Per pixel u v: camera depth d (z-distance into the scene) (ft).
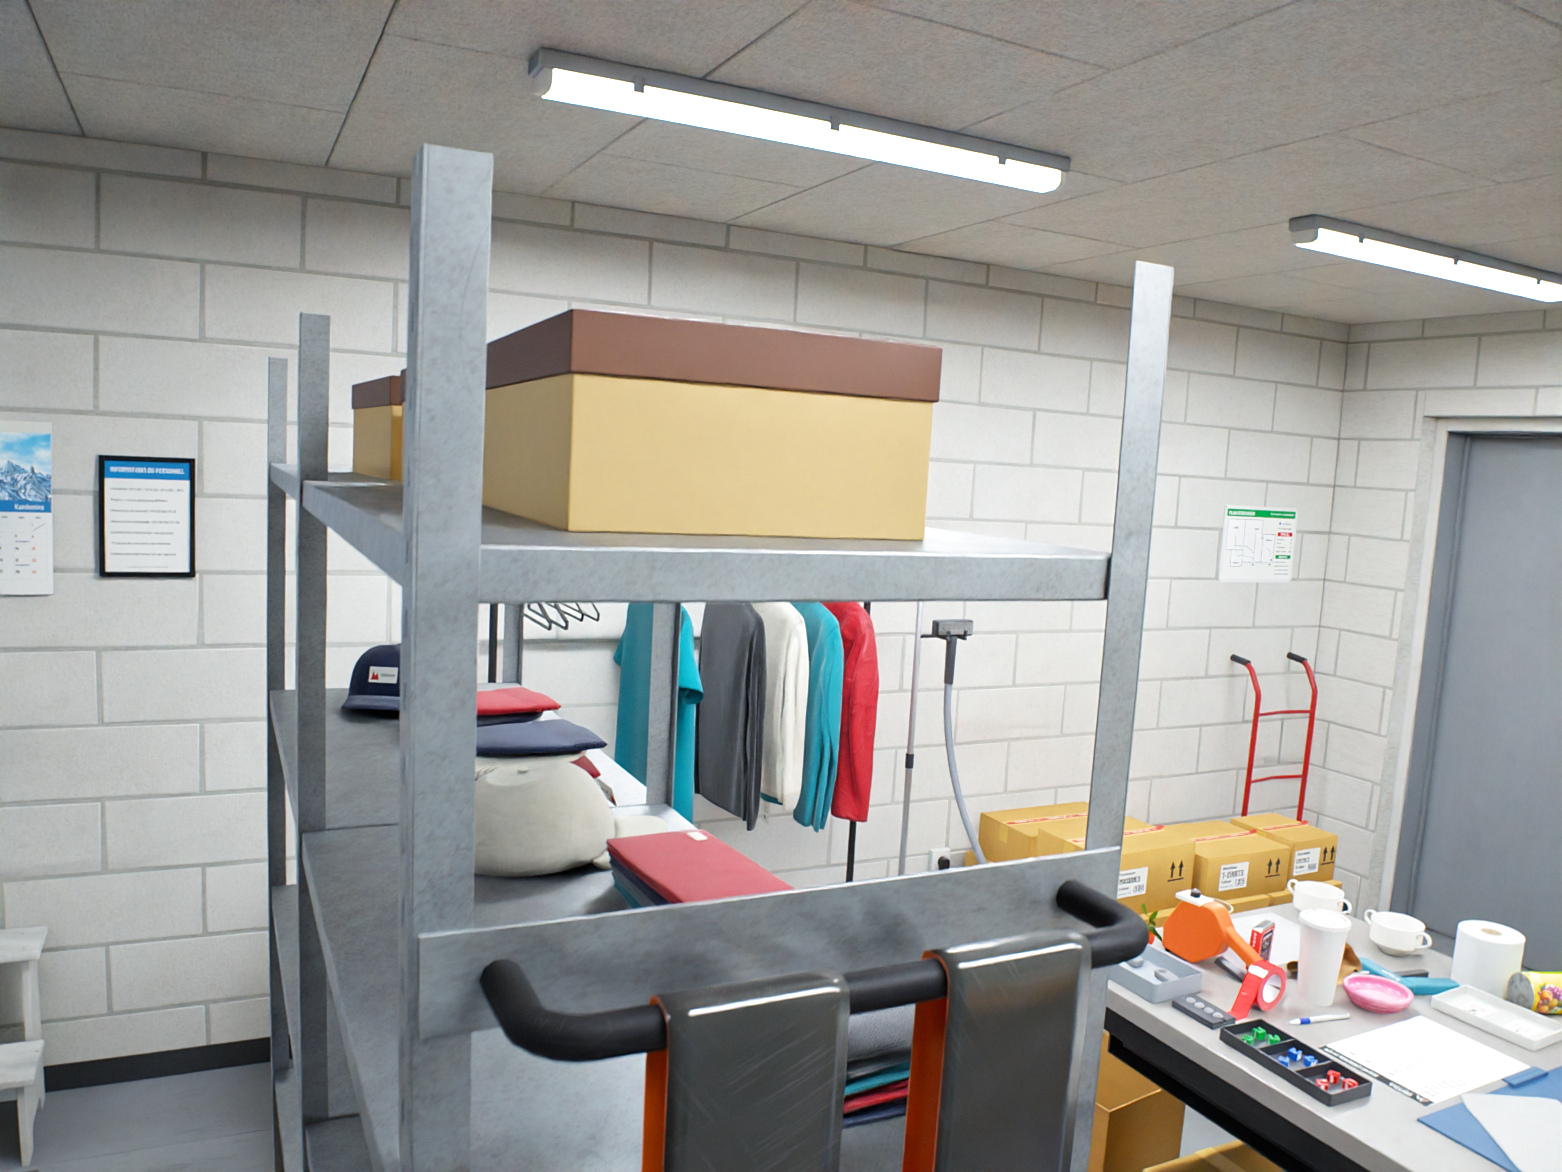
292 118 8.784
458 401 1.944
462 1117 2.108
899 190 10.223
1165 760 15.910
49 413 9.659
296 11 6.528
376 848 4.597
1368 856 16.206
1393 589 15.873
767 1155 2.018
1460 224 9.988
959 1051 2.181
